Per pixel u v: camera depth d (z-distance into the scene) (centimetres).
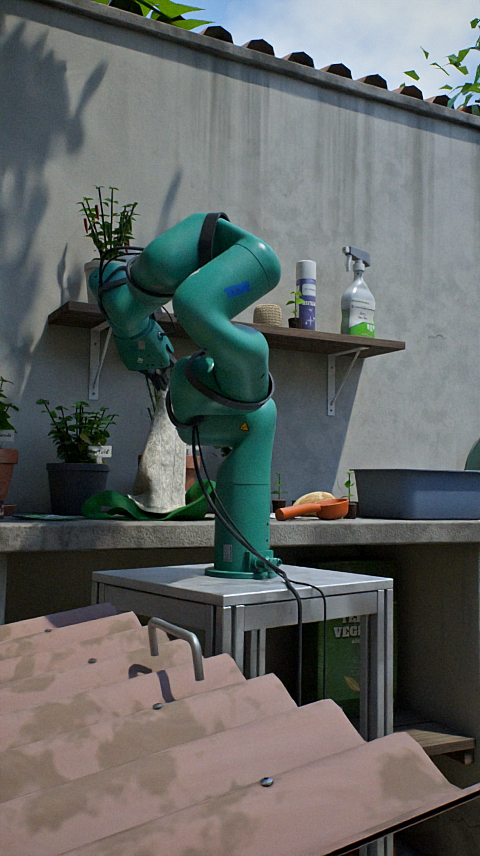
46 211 198.4
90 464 179.1
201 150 218.8
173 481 167.7
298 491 227.4
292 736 64.8
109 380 203.5
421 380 249.8
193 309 110.1
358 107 243.8
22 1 198.5
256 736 64.2
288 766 62.2
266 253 113.9
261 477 134.8
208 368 125.7
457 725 197.7
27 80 198.0
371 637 134.0
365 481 198.8
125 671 89.3
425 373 250.6
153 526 151.8
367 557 217.8
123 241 190.4
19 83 197.1
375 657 133.2
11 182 194.9
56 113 200.9
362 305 224.8
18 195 195.5
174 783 59.6
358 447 237.6
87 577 198.4
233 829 51.1
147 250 119.4
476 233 263.2
